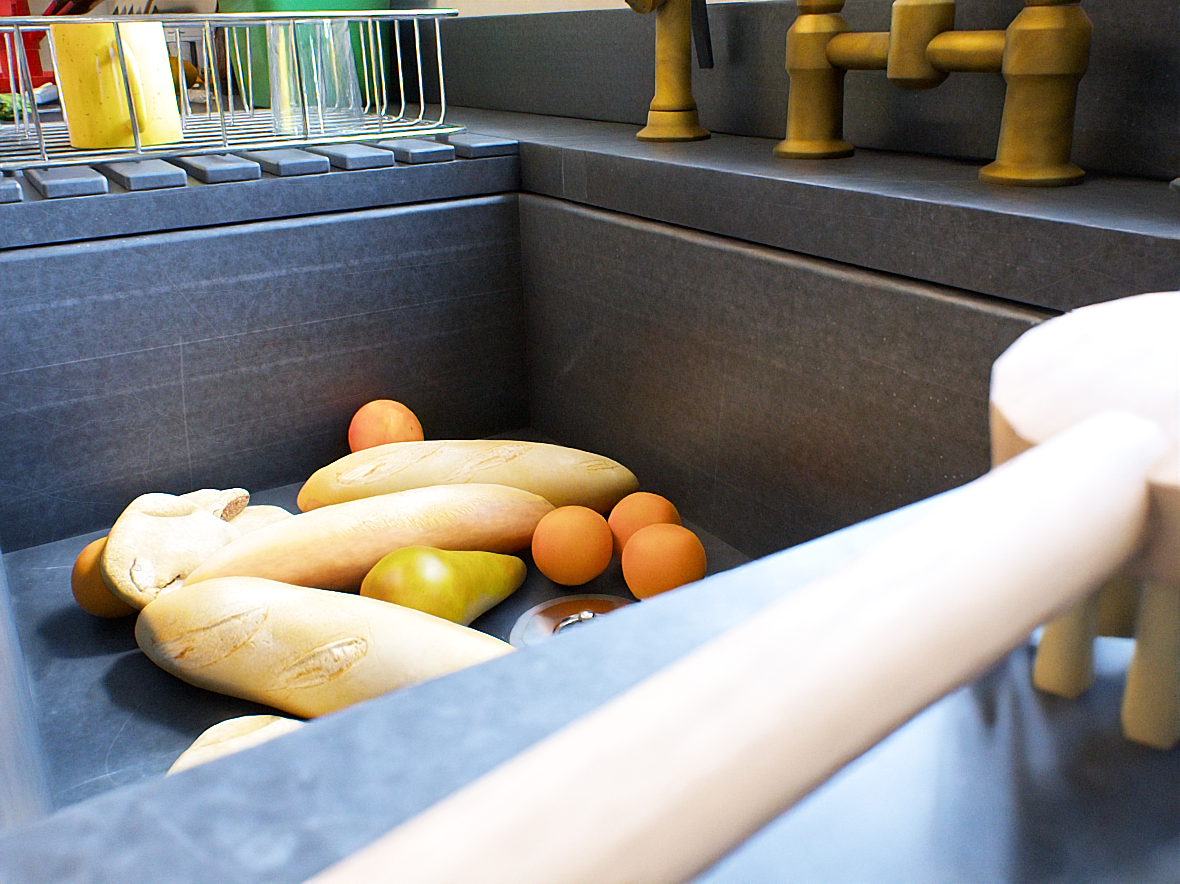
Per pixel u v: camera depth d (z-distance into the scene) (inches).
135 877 4.38
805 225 23.22
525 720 5.31
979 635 3.81
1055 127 21.26
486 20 45.04
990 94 24.85
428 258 32.65
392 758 5.06
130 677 22.82
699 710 3.34
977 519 4.06
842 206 22.15
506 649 20.07
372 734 5.23
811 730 3.42
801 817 4.61
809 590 3.89
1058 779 4.79
